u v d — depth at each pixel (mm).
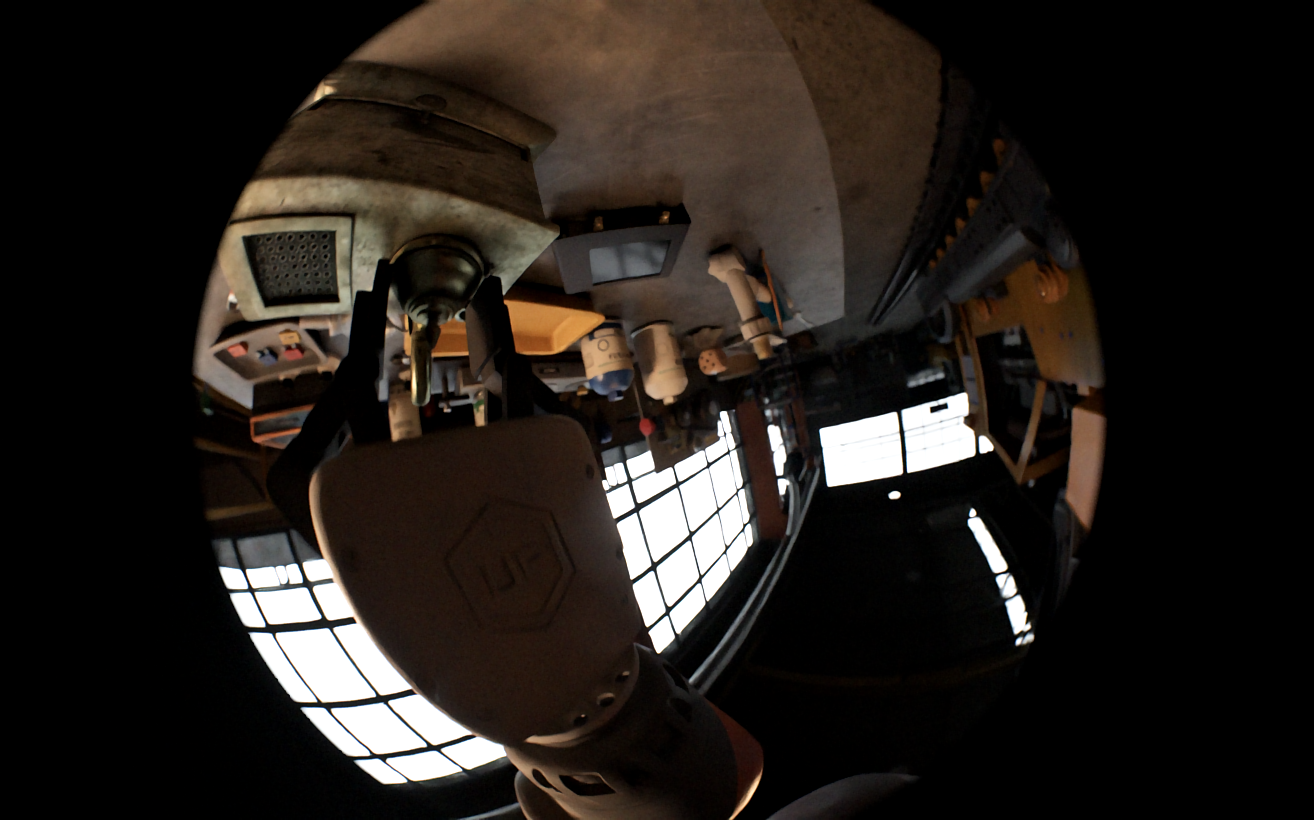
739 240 269
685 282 361
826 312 670
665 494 4536
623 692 51
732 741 53
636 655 71
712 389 6652
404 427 334
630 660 67
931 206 741
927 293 1535
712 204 200
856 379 12006
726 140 122
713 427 1040
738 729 66
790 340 5178
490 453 63
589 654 59
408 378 323
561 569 68
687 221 193
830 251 304
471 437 60
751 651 4058
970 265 635
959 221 530
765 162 144
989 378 1174
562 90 66
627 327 493
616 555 90
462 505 52
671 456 868
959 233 587
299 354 106
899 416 10315
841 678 2171
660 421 789
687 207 201
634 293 361
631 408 3818
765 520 7065
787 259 327
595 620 68
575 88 67
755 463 7173
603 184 155
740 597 5761
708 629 4553
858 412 12113
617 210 189
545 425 83
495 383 99
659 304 422
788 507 9850
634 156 133
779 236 264
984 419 1230
